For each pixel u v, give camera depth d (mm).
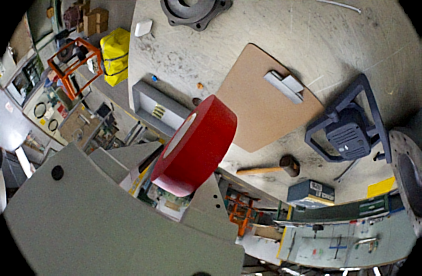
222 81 295
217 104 68
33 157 1298
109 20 802
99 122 2490
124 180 55
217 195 72
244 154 522
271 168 492
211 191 73
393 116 106
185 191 64
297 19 127
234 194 4823
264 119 335
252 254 4504
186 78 323
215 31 201
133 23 209
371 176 281
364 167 277
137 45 268
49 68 566
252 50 207
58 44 576
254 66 233
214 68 273
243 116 357
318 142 315
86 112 2318
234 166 649
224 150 62
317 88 207
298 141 349
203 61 267
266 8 134
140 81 377
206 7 144
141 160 70
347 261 618
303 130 310
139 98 462
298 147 368
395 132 93
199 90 343
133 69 350
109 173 50
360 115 160
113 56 987
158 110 490
